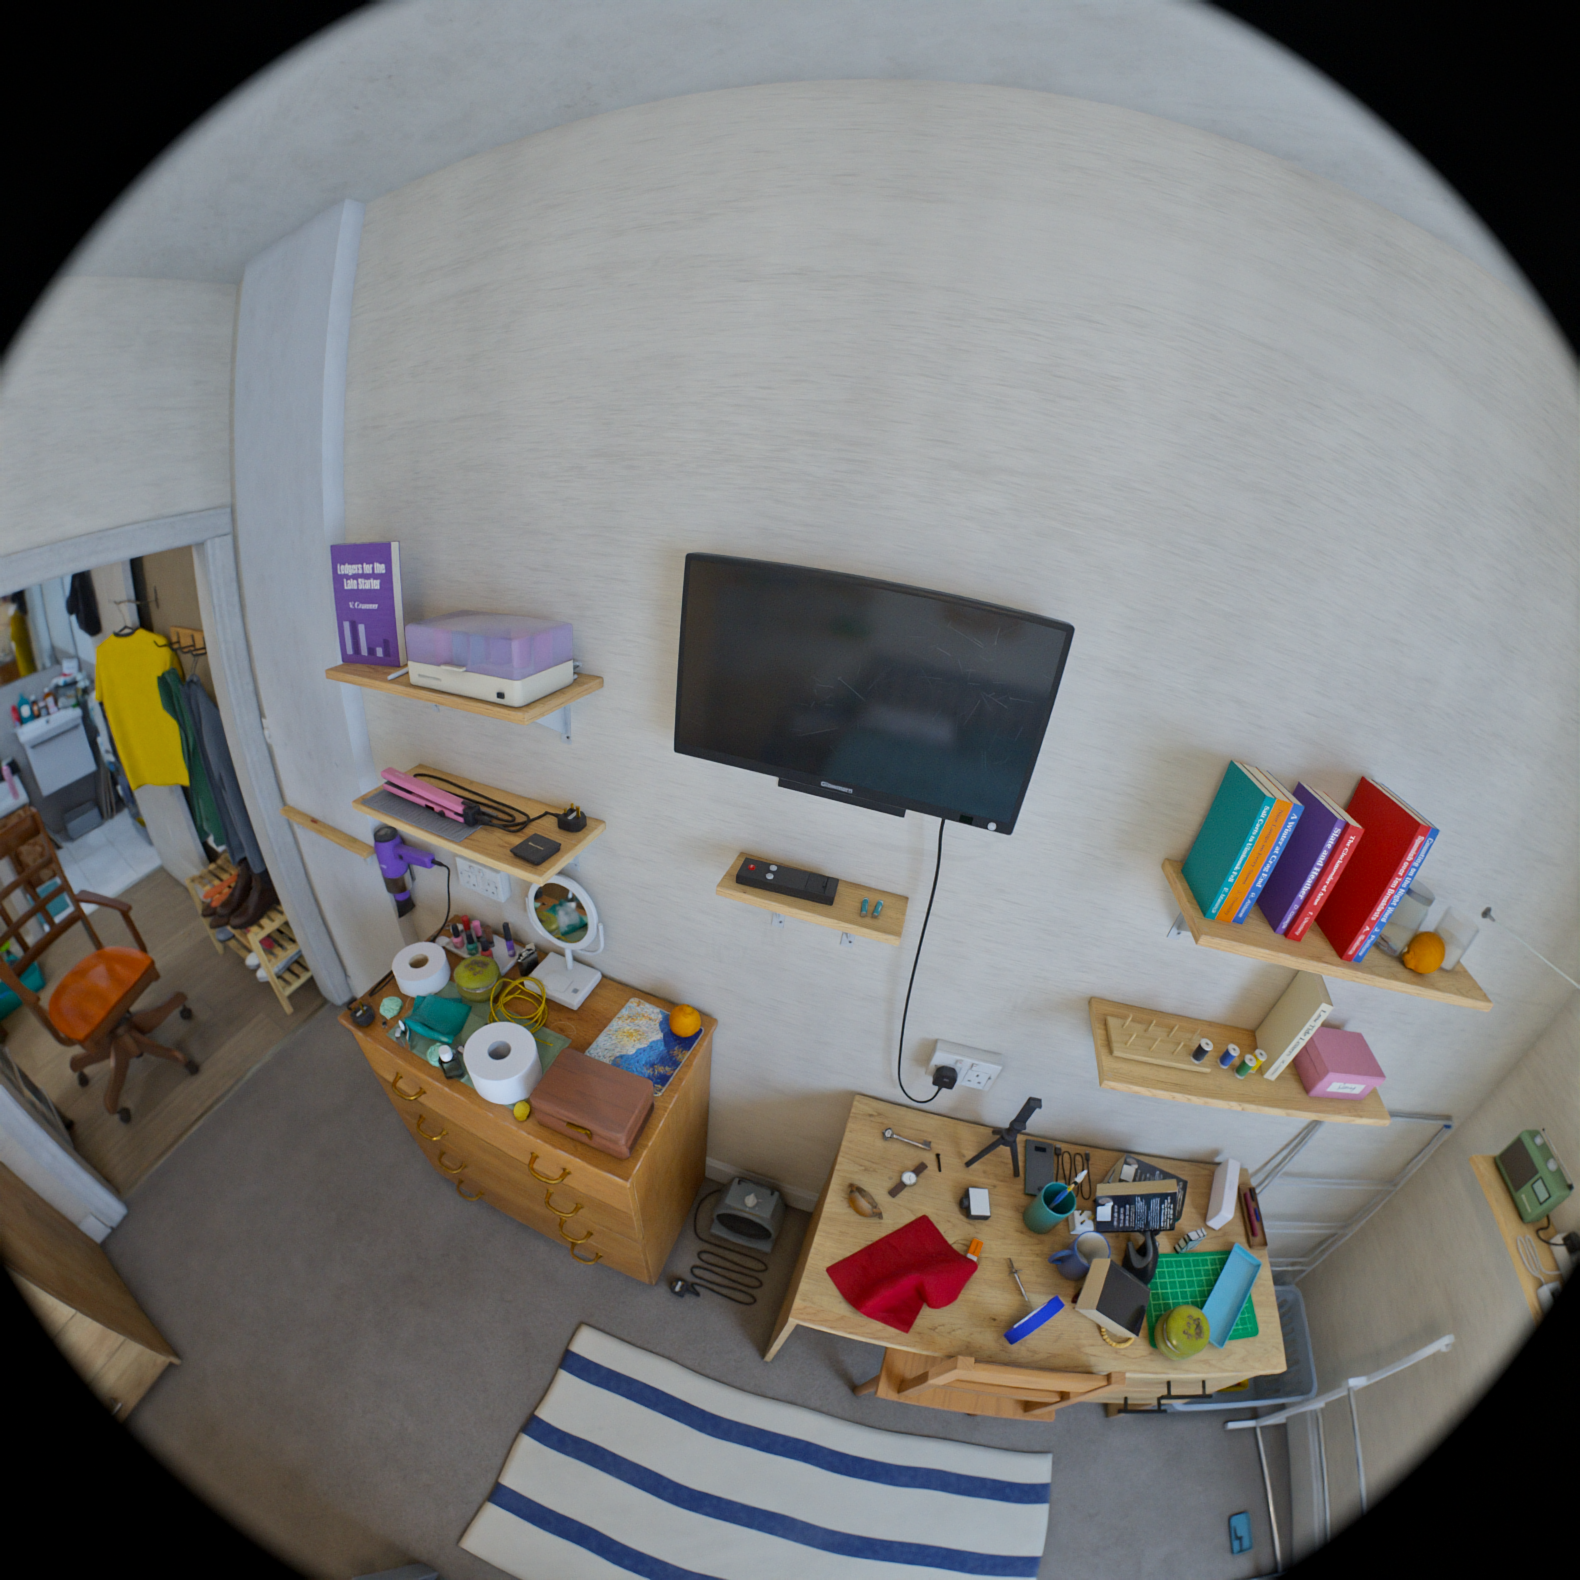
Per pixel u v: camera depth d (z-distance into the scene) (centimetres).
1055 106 38.9
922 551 75.9
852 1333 78.2
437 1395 89.6
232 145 29.2
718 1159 164.0
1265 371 49.0
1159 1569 52.0
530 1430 88.7
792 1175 156.5
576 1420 94.3
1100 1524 69.1
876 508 75.0
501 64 35.0
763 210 57.6
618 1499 77.5
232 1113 138.4
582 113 50.9
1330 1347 85.4
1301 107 20.8
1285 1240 118.2
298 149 38.4
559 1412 95.1
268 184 44.0
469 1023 113.6
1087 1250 90.0
